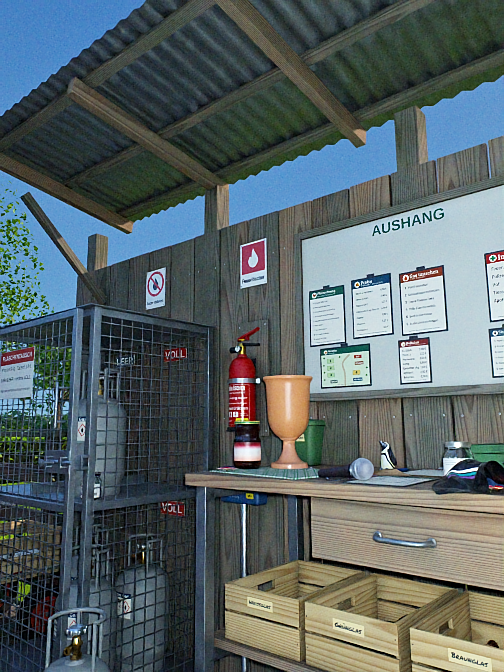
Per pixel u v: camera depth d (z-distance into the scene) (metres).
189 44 1.987
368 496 1.258
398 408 1.866
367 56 1.962
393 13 1.745
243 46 1.974
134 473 2.730
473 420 1.701
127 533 2.705
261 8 1.815
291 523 1.966
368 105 2.199
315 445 1.922
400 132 2.070
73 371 1.957
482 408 1.688
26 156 2.781
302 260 2.194
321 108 2.090
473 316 1.725
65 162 2.789
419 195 1.918
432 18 1.781
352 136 2.231
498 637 1.457
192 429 2.324
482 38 1.850
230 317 2.436
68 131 2.545
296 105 2.232
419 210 1.891
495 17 1.761
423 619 1.304
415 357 1.829
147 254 2.891
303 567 1.870
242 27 1.764
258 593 1.538
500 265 1.689
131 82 2.197
